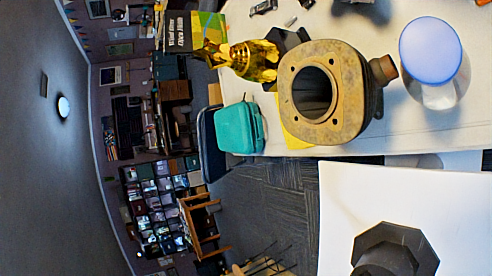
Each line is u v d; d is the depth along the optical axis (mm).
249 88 563
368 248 283
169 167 3953
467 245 111
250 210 2326
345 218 354
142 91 3857
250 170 2158
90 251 1740
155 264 3511
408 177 226
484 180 104
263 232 2113
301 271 1532
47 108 1438
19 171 809
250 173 2169
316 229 1331
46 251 844
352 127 159
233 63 297
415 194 213
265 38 336
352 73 148
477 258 88
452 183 153
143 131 3799
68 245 1263
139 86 3827
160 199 3476
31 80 1063
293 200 1556
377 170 282
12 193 660
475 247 97
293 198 1553
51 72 1504
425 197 195
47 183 1245
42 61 1247
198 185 3893
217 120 645
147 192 3370
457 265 116
